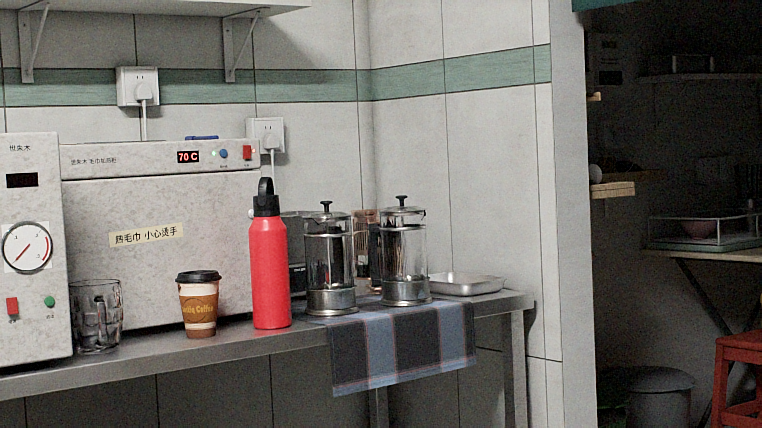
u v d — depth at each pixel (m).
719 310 3.713
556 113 2.312
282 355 2.677
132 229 1.987
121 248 1.976
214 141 2.088
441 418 2.688
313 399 2.734
